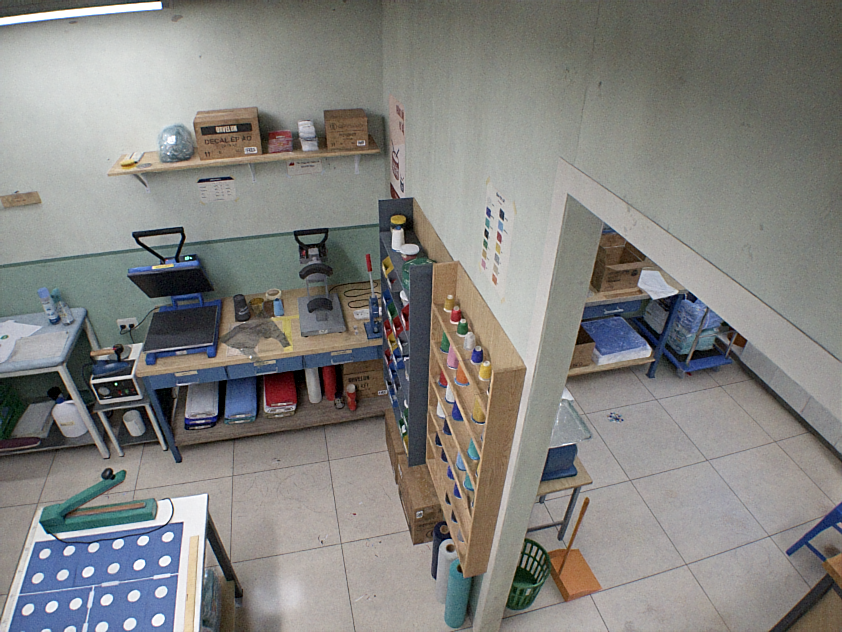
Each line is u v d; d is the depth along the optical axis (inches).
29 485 117.76
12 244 111.29
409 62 86.86
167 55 98.43
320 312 118.08
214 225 121.15
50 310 114.75
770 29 21.65
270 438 133.20
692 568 103.51
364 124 106.06
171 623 64.50
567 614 96.42
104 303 125.36
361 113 107.89
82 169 106.46
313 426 136.96
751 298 25.17
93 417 128.49
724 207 26.31
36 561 70.28
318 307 116.95
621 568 104.14
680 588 99.98
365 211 128.41
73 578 68.64
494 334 62.92
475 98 59.43
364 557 106.50
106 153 105.95
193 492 118.70
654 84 30.09
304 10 99.89
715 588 99.57
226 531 110.59
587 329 154.94
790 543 107.09
